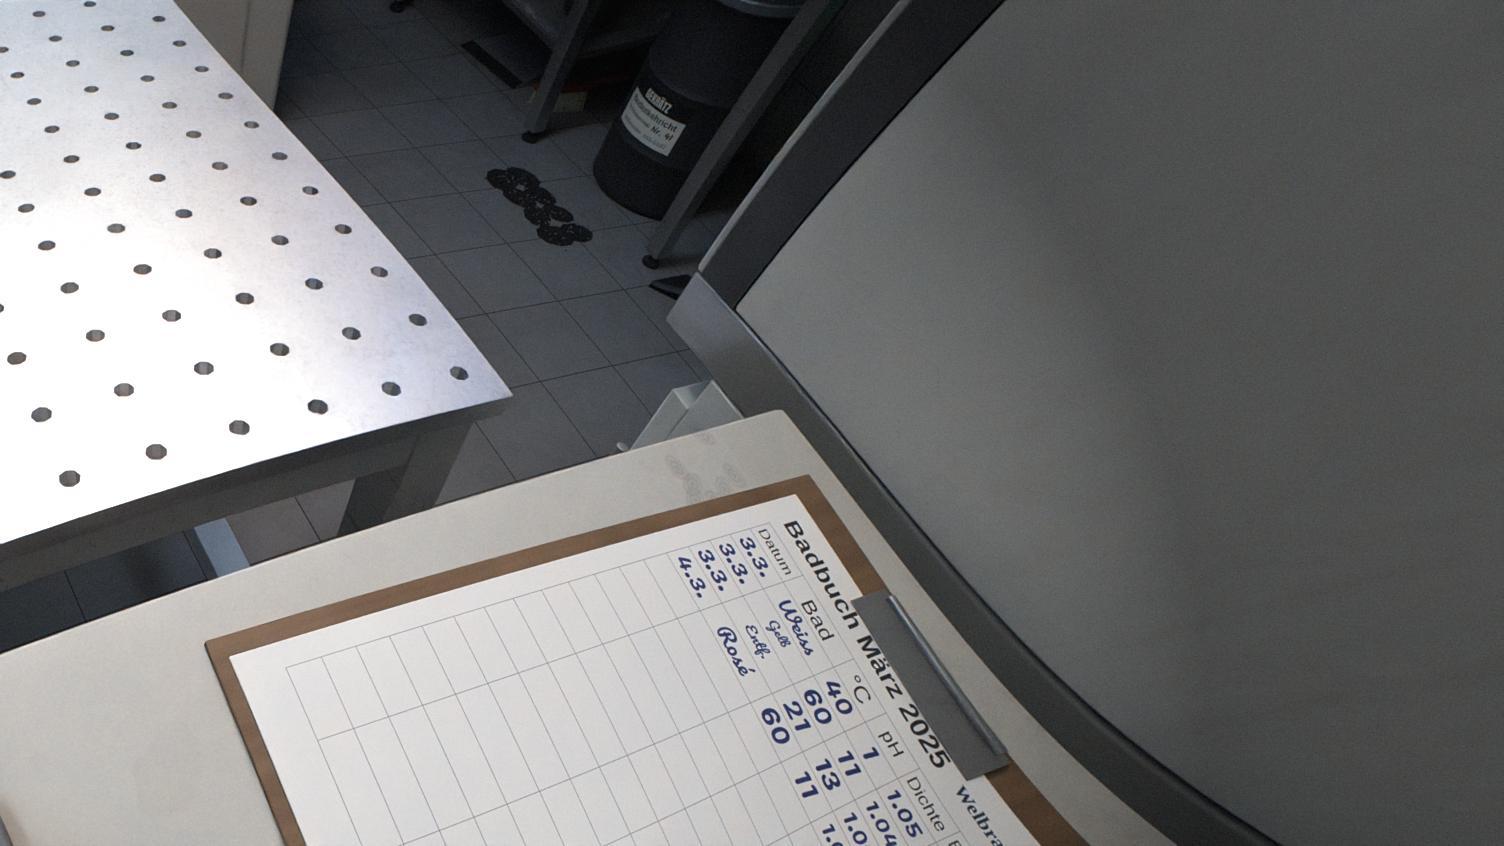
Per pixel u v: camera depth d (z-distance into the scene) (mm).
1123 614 297
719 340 409
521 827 286
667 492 345
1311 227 253
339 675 304
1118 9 268
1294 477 264
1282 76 253
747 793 292
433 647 309
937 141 299
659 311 1639
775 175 347
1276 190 255
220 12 1484
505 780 292
